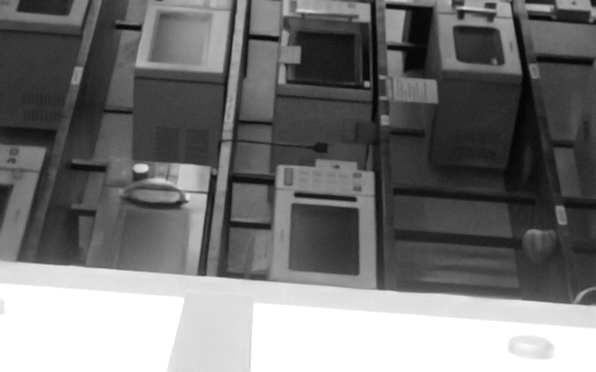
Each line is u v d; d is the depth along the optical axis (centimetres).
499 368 18.6
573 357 19.3
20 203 396.0
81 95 448.2
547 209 417.2
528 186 449.5
